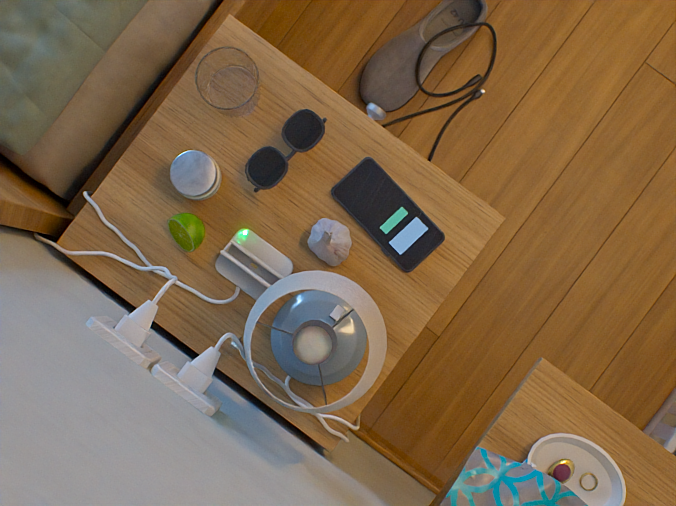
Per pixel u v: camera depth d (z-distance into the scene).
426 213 1.441
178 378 1.174
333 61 2.008
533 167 2.003
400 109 2.006
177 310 1.438
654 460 1.273
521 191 2.002
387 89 1.955
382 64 1.952
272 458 1.186
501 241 2.000
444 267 1.439
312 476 1.253
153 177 1.442
